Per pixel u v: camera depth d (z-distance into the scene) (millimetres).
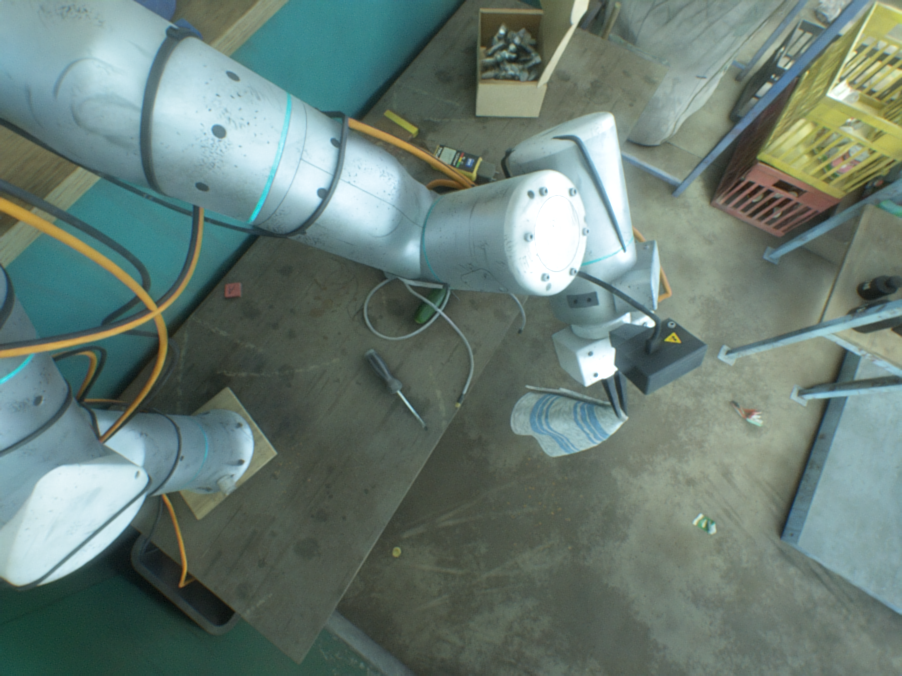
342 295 838
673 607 1402
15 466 286
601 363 428
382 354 801
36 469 301
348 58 862
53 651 743
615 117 976
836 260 1780
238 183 251
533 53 951
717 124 2020
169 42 211
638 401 1612
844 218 1473
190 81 219
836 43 1549
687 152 1974
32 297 573
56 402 300
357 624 1385
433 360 797
